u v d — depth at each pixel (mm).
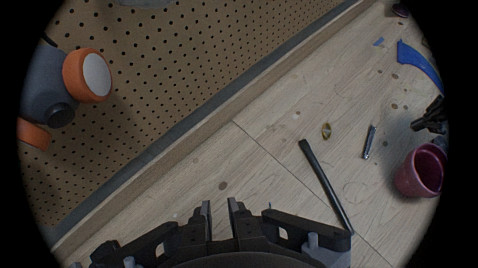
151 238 102
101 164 413
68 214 460
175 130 557
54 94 195
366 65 707
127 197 554
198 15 345
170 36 337
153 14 290
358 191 505
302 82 710
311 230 95
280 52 667
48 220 386
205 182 584
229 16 394
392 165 520
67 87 202
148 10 281
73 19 216
